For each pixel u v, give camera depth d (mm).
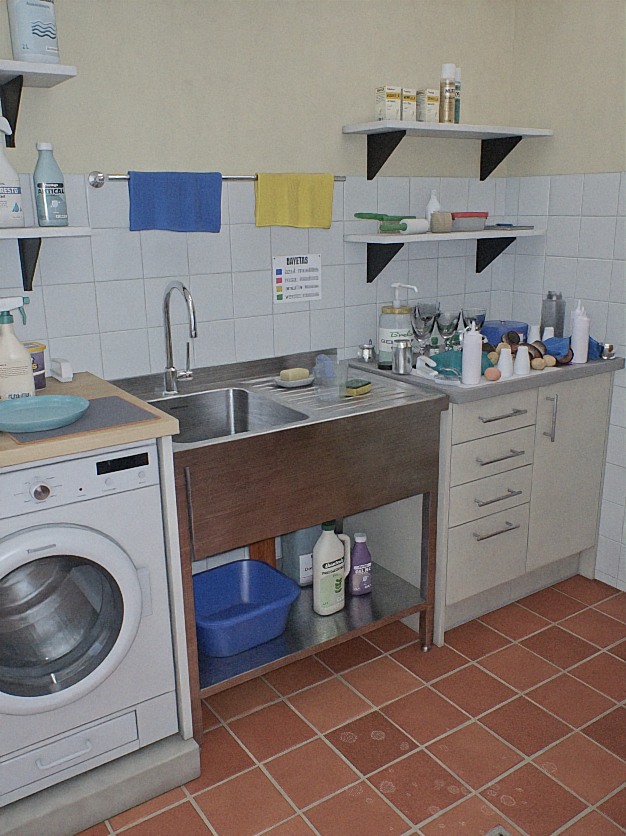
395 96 2481
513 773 2004
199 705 2054
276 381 2463
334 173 2593
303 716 2243
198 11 2209
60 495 1674
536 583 2919
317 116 2509
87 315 2223
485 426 2452
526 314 3086
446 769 2026
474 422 2418
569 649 2552
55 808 1783
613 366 2707
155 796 1937
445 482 2405
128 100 2154
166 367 2347
